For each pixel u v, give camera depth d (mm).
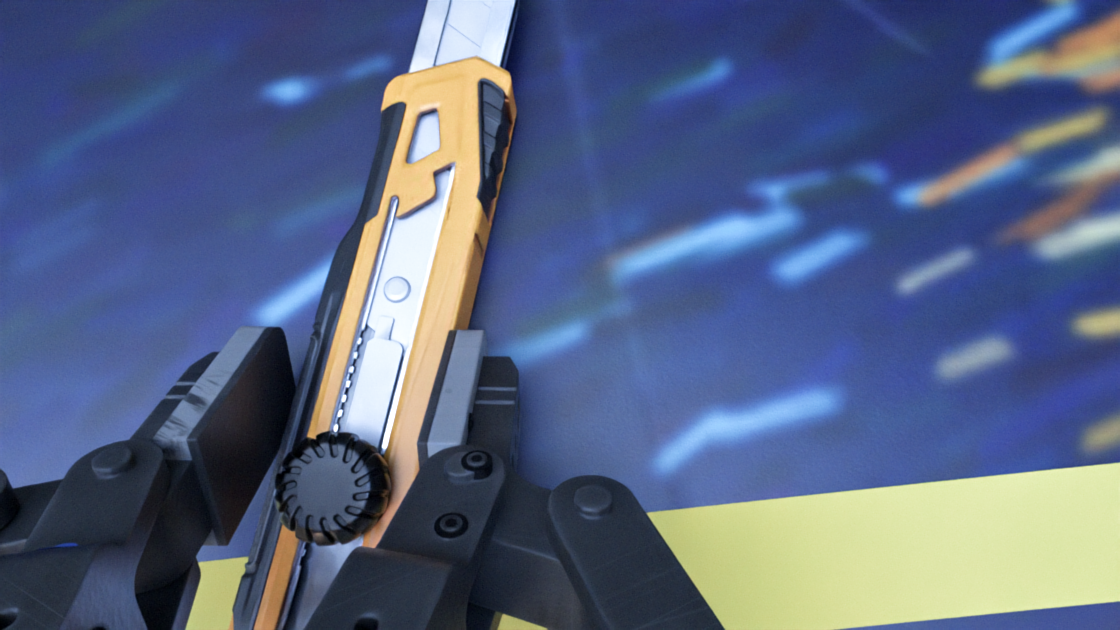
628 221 164
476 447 109
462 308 149
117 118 175
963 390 153
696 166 167
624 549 92
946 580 144
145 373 160
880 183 164
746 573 145
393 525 95
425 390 142
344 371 144
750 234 163
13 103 177
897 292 158
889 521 147
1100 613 142
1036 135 166
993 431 151
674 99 171
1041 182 163
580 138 170
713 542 147
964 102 168
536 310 160
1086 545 145
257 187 170
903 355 155
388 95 160
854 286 159
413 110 157
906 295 158
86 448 157
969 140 166
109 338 162
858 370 155
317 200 168
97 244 168
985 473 149
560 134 170
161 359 161
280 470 141
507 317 160
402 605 79
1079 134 165
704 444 152
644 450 152
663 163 168
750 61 173
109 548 88
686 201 165
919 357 155
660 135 169
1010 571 144
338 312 147
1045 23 172
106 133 175
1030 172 164
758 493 149
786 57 173
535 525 102
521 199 167
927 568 145
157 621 106
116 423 158
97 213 170
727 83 172
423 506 98
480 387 131
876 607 143
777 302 159
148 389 159
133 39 180
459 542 93
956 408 152
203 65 178
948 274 159
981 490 148
